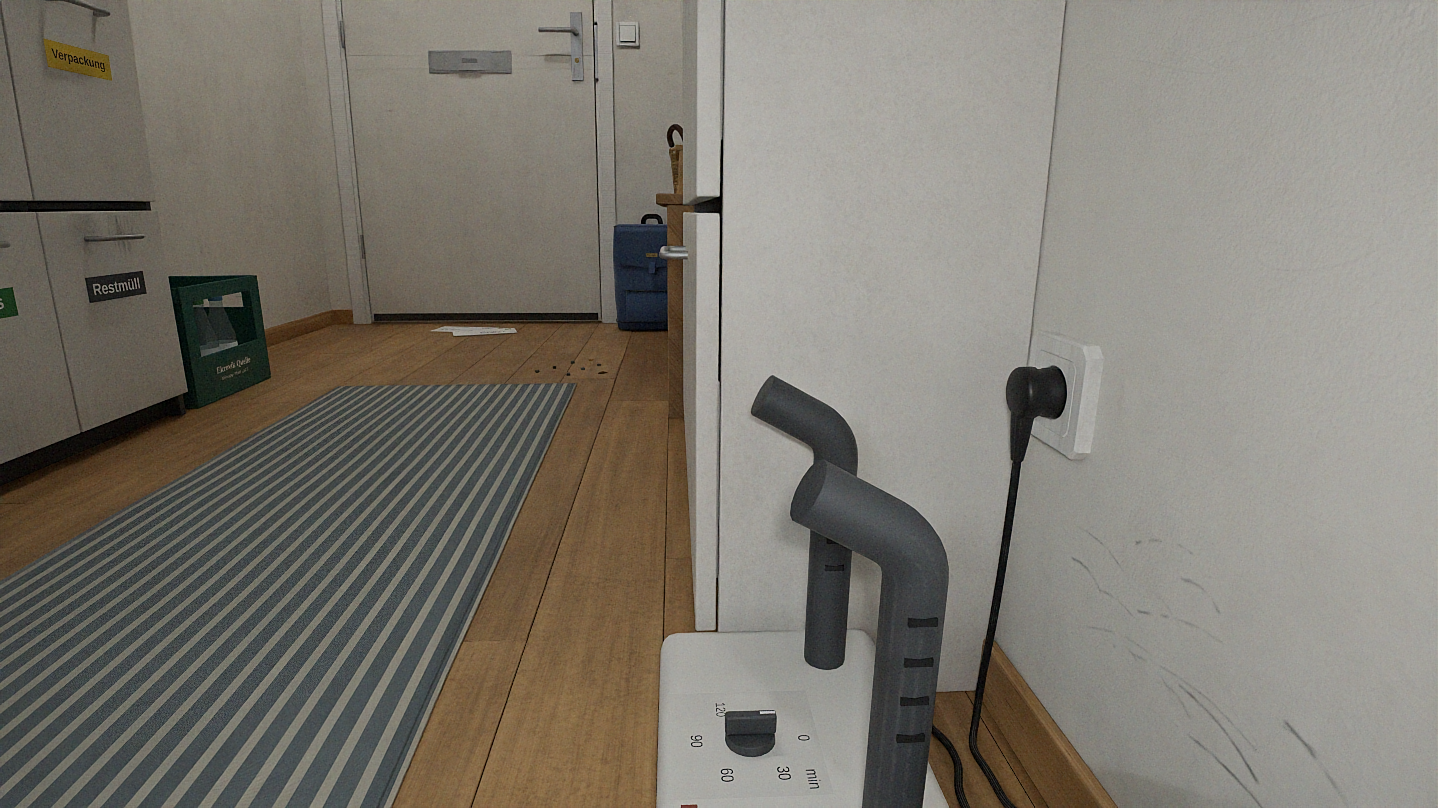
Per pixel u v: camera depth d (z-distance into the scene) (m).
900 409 0.583
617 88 2.613
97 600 0.781
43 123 1.136
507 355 2.184
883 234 0.547
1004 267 0.558
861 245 0.548
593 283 2.790
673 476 1.196
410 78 2.567
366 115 2.591
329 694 0.638
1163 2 0.407
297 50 2.484
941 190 0.540
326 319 2.700
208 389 1.609
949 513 0.610
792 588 0.620
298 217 2.511
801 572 0.617
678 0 2.546
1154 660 0.423
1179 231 0.400
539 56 2.571
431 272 2.748
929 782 0.441
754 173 0.531
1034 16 0.511
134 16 1.696
